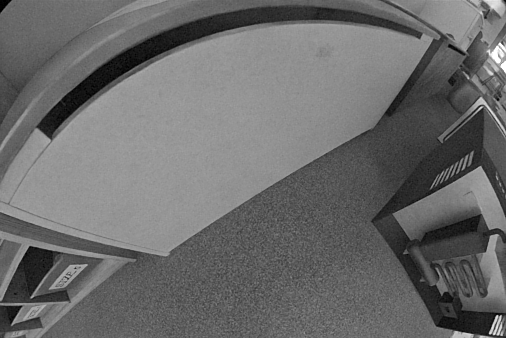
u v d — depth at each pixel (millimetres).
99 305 437
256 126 249
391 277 464
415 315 429
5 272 119
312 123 328
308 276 470
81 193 145
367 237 494
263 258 482
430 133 620
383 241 491
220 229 500
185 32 292
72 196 137
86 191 149
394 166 557
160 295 454
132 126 133
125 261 460
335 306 449
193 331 432
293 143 362
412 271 454
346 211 513
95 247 317
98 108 95
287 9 326
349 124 432
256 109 216
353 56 189
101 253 329
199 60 115
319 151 491
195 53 107
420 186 333
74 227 169
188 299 454
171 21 64
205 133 205
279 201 520
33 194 92
